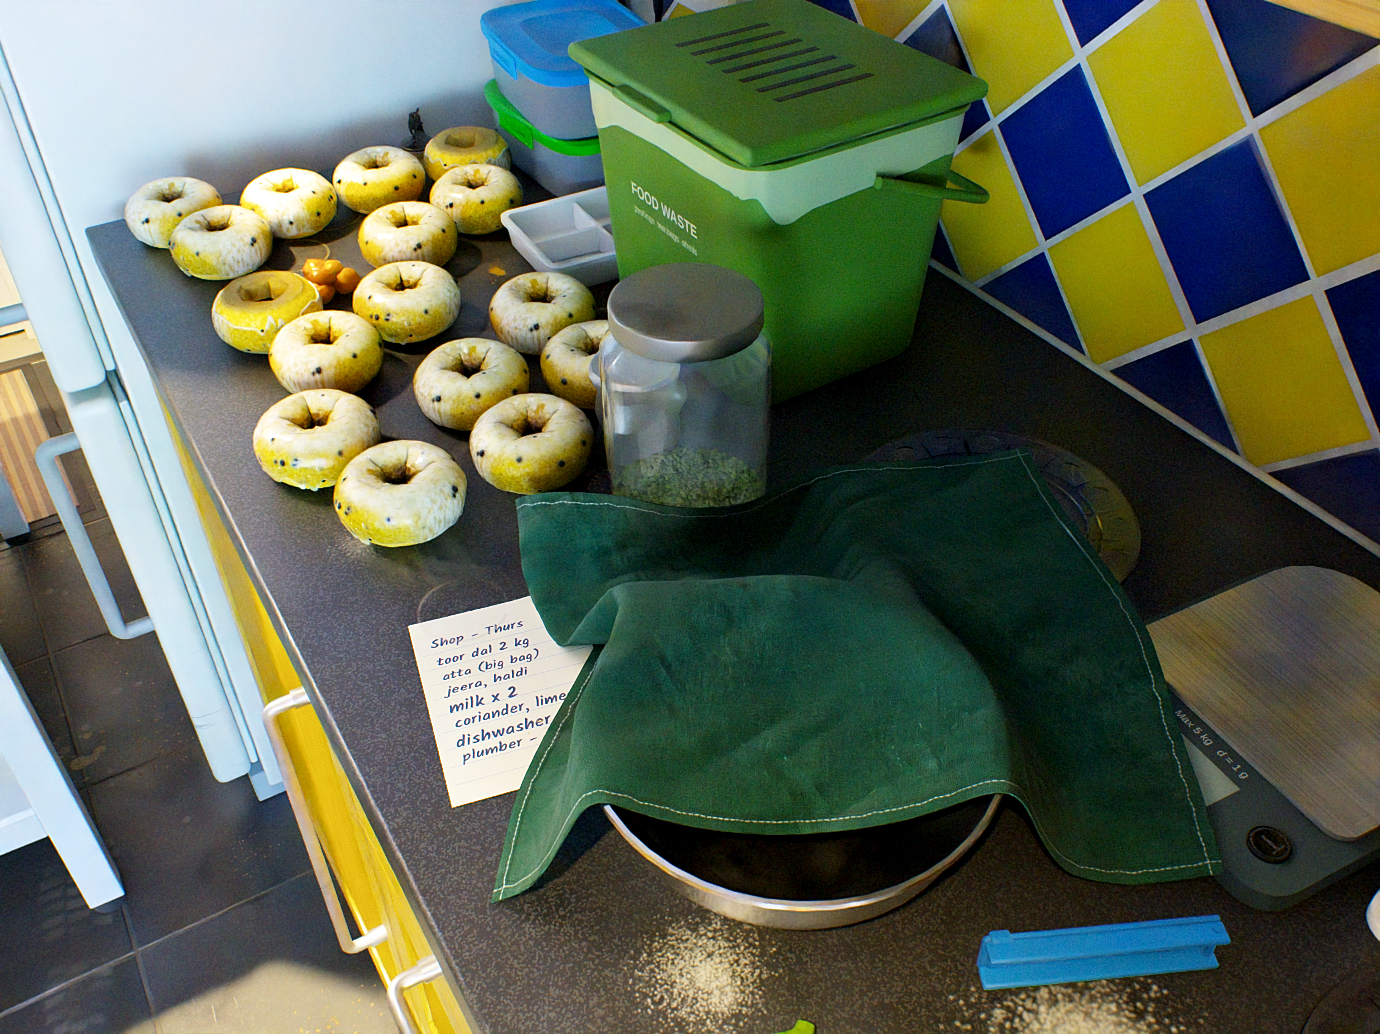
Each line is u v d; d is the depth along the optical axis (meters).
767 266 0.831
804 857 0.624
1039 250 0.961
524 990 0.574
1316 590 0.735
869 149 0.813
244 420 0.918
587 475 0.863
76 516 1.402
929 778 0.583
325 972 1.572
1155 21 0.798
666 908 0.605
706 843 0.631
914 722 0.607
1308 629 0.711
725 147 0.774
